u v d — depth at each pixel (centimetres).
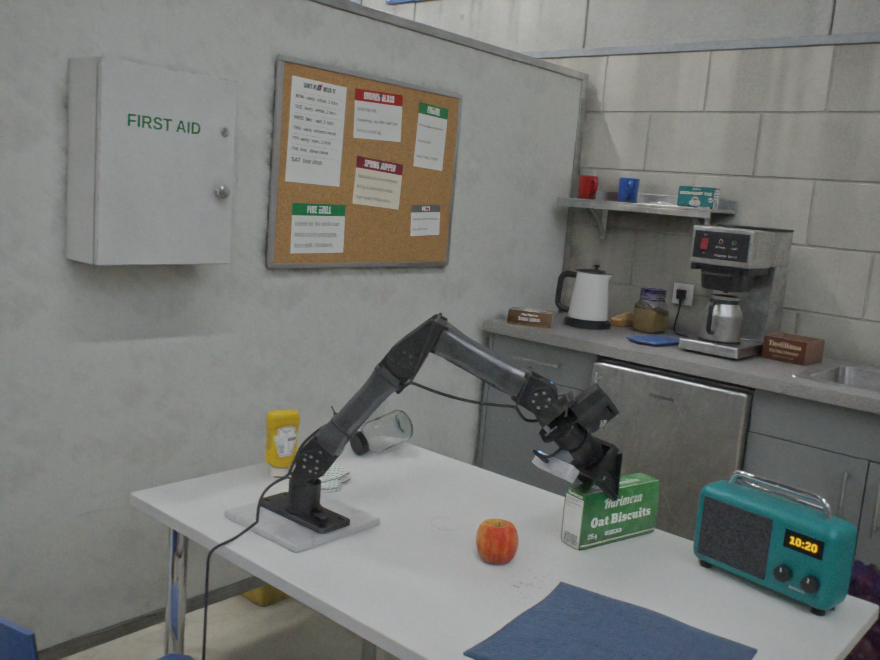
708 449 269.7
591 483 163.6
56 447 208.5
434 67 287.4
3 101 186.7
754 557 146.6
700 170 330.4
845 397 241.9
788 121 307.7
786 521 142.5
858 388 248.5
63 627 217.6
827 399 245.2
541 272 355.6
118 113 190.4
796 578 141.3
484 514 172.8
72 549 216.0
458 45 294.7
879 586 222.3
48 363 203.7
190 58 218.9
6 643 107.1
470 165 309.8
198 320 233.3
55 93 194.8
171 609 171.2
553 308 367.0
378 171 272.6
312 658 249.7
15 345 197.1
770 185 313.2
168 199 203.1
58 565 213.9
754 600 144.0
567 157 356.5
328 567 143.1
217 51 224.4
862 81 290.9
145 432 226.5
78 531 216.5
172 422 232.3
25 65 188.9
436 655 118.6
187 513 160.8
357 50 260.7
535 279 353.1
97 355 212.7
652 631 129.6
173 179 203.3
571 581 145.5
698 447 271.9
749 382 259.8
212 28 222.2
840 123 296.3
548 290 361.8
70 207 198.8
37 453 205.2
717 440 267.6
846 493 247.1
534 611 132.6
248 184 238.5
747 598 144.5
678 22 332.7
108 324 213.6
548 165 347.0
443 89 292.5
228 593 255.9
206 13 220.3
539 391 149.5
